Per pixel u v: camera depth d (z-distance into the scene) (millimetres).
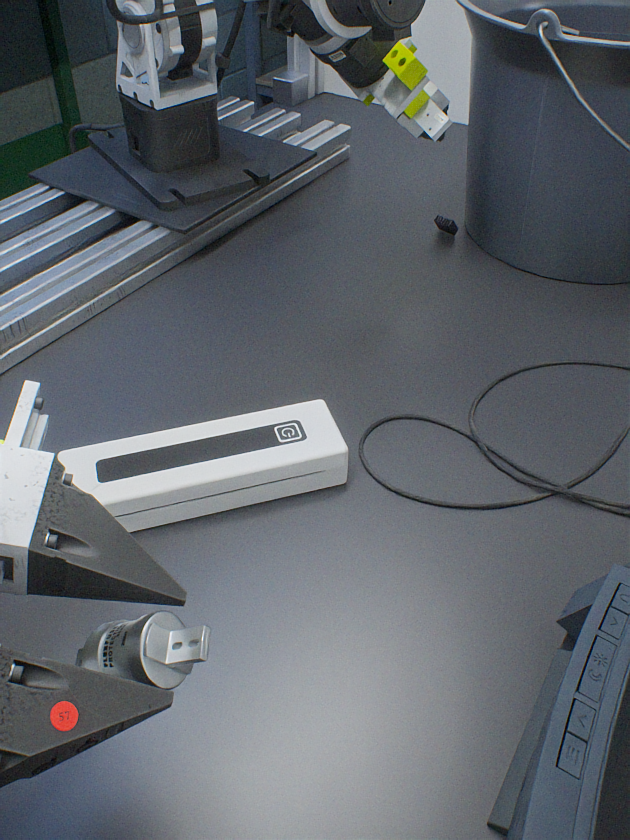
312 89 1140
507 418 607
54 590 304
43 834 378
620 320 708
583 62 610
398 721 420
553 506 537
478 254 799
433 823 381
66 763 404
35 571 291
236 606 476
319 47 627
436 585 488
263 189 857
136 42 740
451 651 452
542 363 654
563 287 751
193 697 431
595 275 745
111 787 394
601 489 549
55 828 380
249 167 828
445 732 416
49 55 2213
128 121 825
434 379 644
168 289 751
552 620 468
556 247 735
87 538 295
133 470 517
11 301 662
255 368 656
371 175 944
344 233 834
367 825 380
